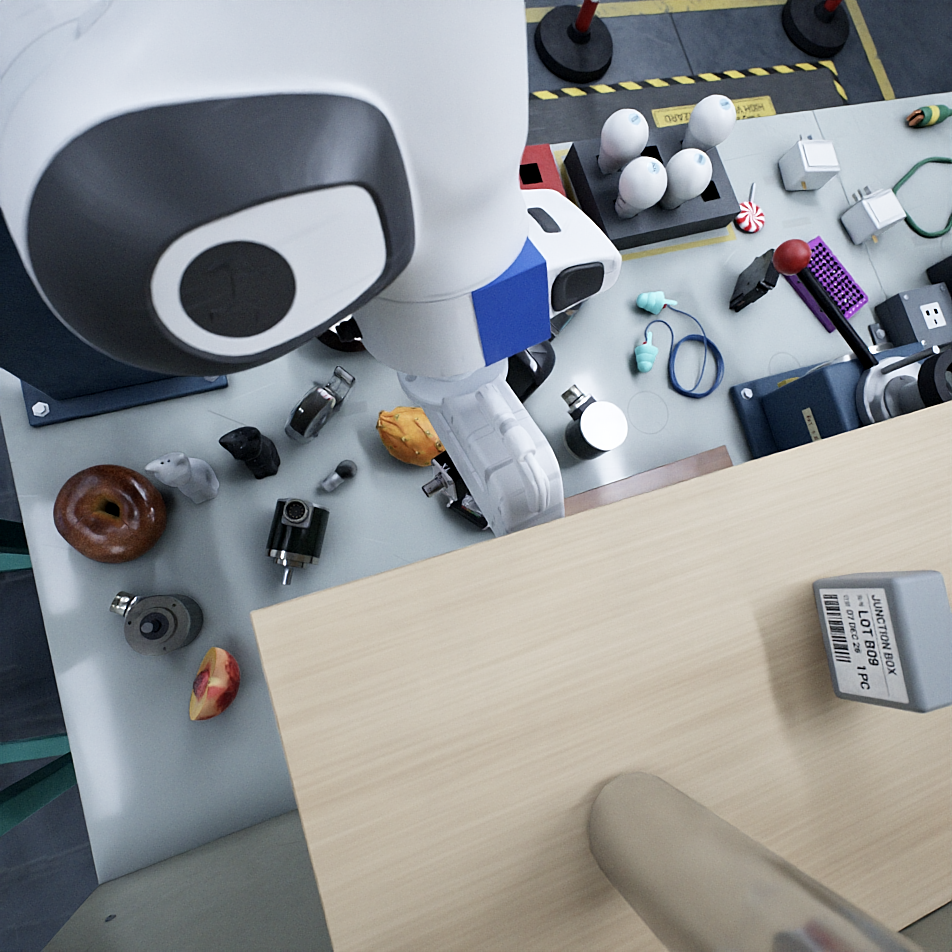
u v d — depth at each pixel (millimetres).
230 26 145
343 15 152
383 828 218
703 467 748
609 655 246
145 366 187
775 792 251
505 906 221
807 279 705
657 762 243
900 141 980
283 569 669
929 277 940
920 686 225
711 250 865
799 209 912
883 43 2152
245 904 452
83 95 142
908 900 254
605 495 714
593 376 790
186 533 655
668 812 197
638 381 803
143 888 541
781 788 251
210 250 157
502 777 229
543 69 1828
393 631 230
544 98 1804
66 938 487
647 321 822
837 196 932
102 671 616
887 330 896
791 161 891
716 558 264
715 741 249
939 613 234
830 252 890
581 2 1903
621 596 252
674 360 808
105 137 141
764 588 266
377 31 157
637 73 1899
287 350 191
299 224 165
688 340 830
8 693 1267
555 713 237
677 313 834
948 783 268
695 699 250
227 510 668
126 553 611
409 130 179
